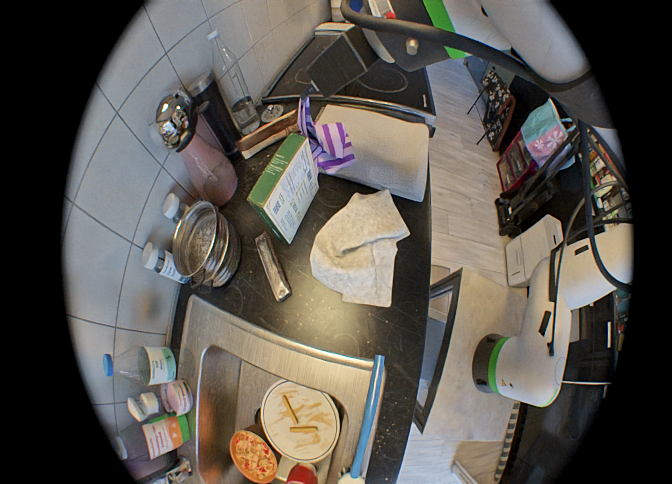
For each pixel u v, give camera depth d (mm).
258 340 306
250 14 319
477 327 426
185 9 132
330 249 350
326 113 449
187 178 329
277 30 475
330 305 327
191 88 232
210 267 271
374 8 93
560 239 710
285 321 319
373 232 315
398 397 273
